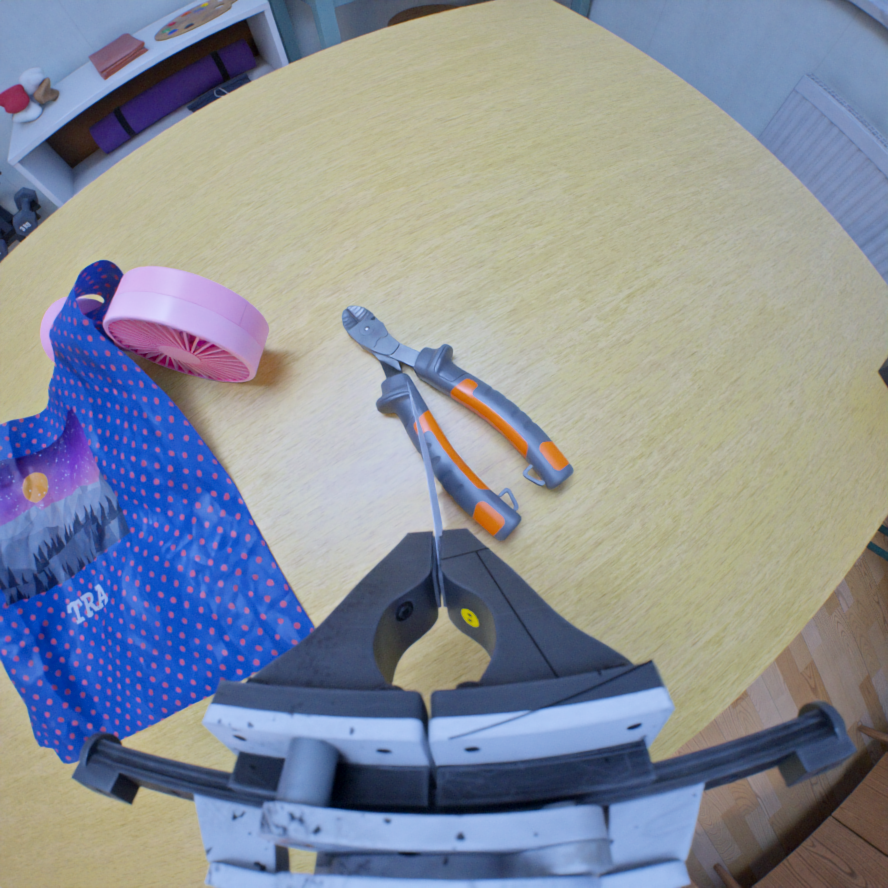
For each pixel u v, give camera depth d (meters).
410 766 0.061
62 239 0.332
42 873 0.185
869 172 0.563
